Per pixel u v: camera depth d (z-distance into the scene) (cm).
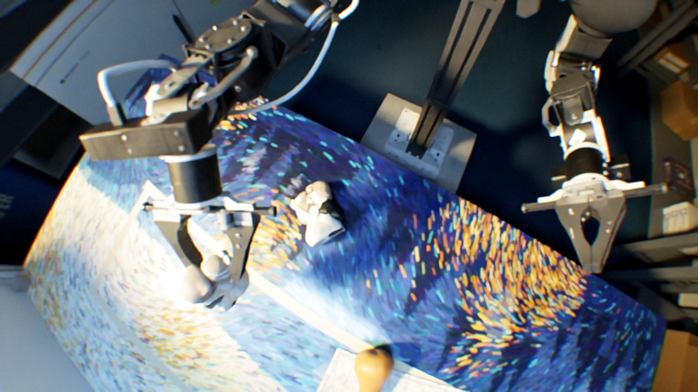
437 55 162.4
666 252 95.9
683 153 115.0
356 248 49.3
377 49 164.1
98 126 17.5
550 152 139.9
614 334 40.7
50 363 35.2
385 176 53.5
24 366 30.0
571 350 40.7
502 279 46.5
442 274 47.4
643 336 39.6
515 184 134.1
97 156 17.1
